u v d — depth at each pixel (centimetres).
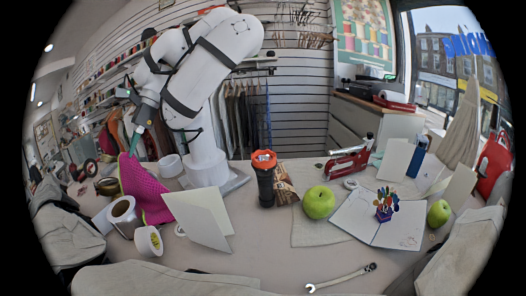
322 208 29.1
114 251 18.9
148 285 8.6
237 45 20.2
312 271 21.6
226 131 127.1
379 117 71.6
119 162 27.5
